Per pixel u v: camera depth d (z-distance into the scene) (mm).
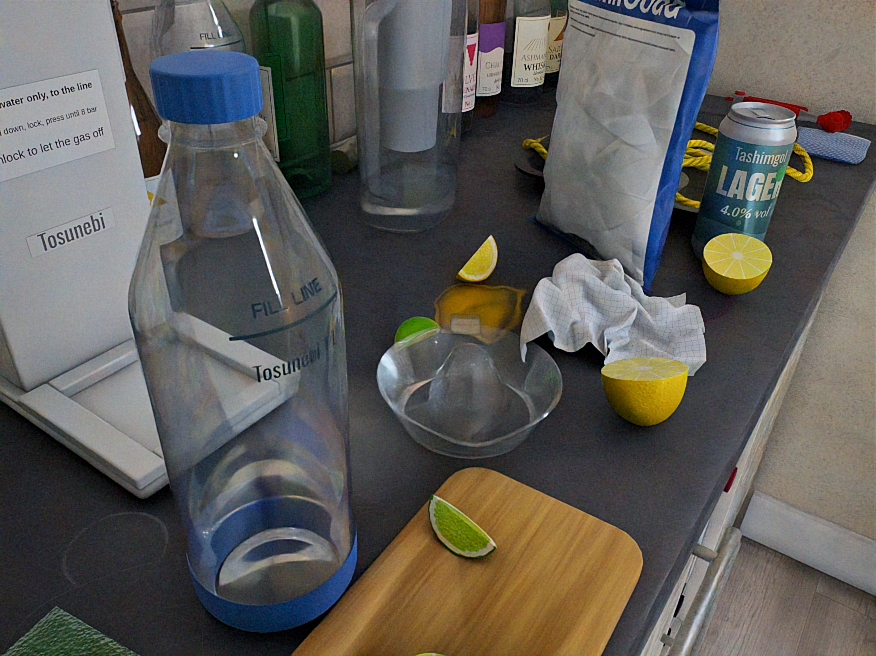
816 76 1132
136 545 410
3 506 431
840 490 1424
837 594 1476
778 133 628
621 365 512
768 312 642
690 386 548
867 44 1076
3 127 414
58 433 459
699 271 702
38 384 488
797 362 1341
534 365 565
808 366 1349
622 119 612
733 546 558
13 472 455
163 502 437
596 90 629
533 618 367
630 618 379
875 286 1219
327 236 743
